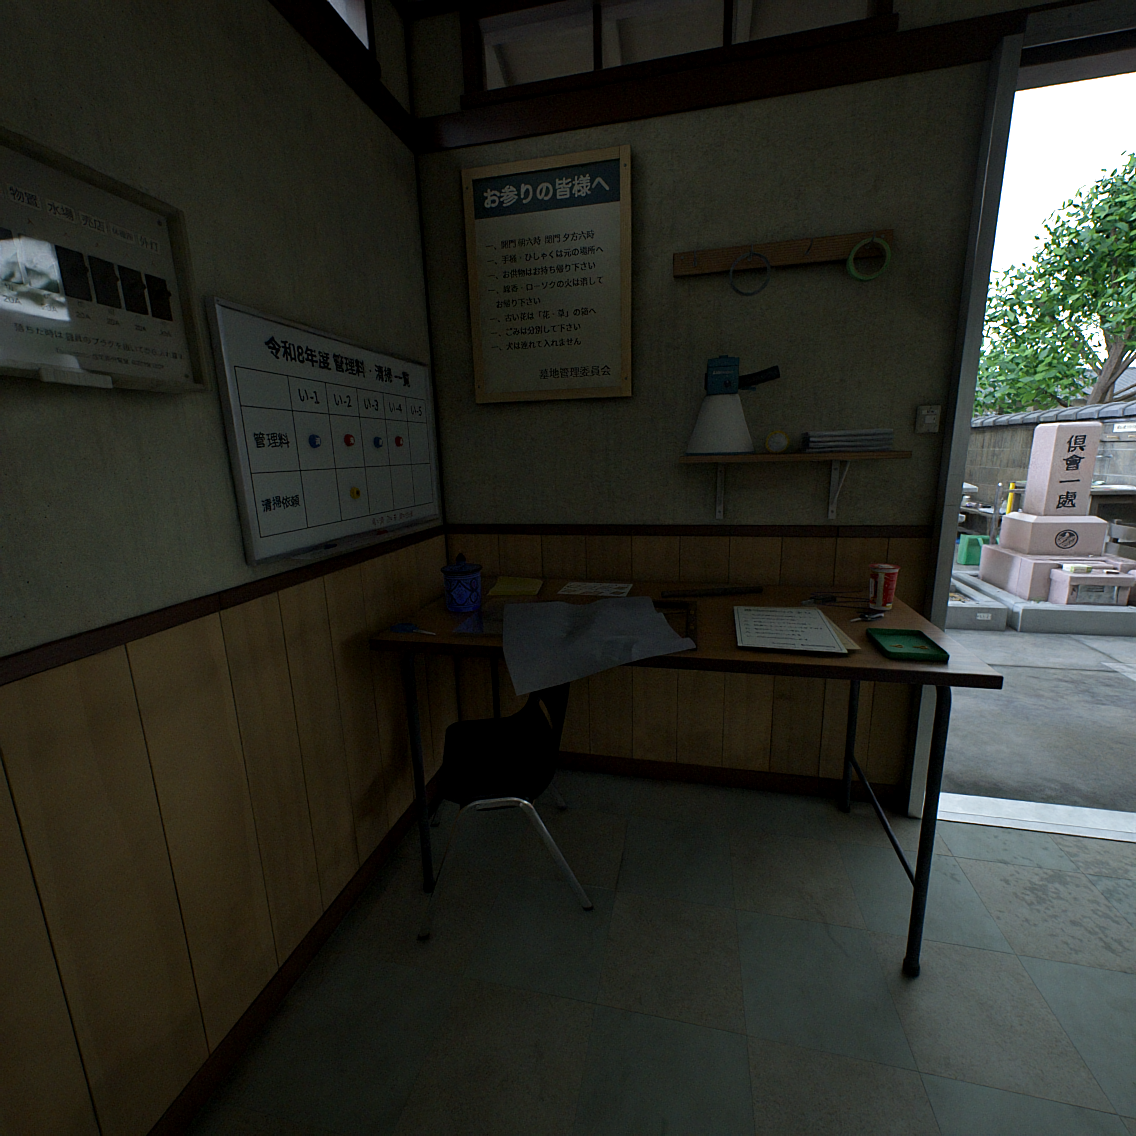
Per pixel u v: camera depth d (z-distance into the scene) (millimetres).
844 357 1504
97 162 783
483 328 1683
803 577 1650
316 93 1219
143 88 846
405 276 1598
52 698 738
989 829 1619
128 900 845
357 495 1345
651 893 1414
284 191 1130
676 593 1544
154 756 879
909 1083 987
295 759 1191
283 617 1146
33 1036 729
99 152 786
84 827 781
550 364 1661
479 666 1964
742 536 1664
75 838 770
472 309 1670
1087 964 1202
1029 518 3619
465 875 1491
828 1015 1105
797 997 1142
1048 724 2203
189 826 943
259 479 1057
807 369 1531
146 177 851
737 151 1458
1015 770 1903
